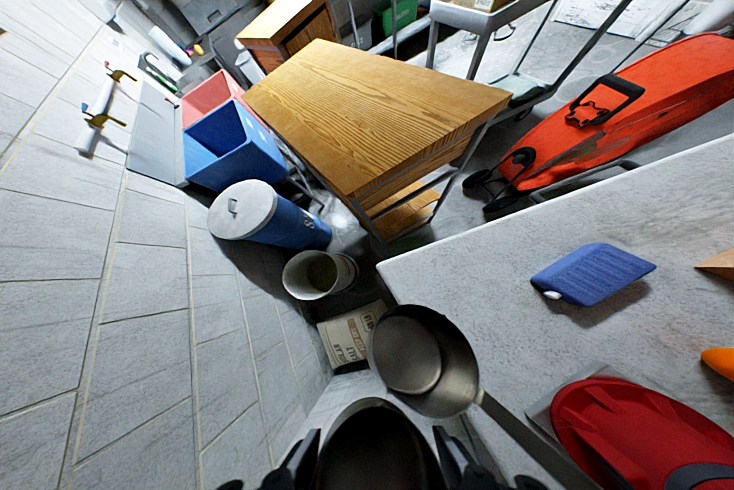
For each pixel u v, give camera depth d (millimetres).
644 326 254
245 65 2156
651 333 250
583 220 316
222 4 1918
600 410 221
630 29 1214
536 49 1450
